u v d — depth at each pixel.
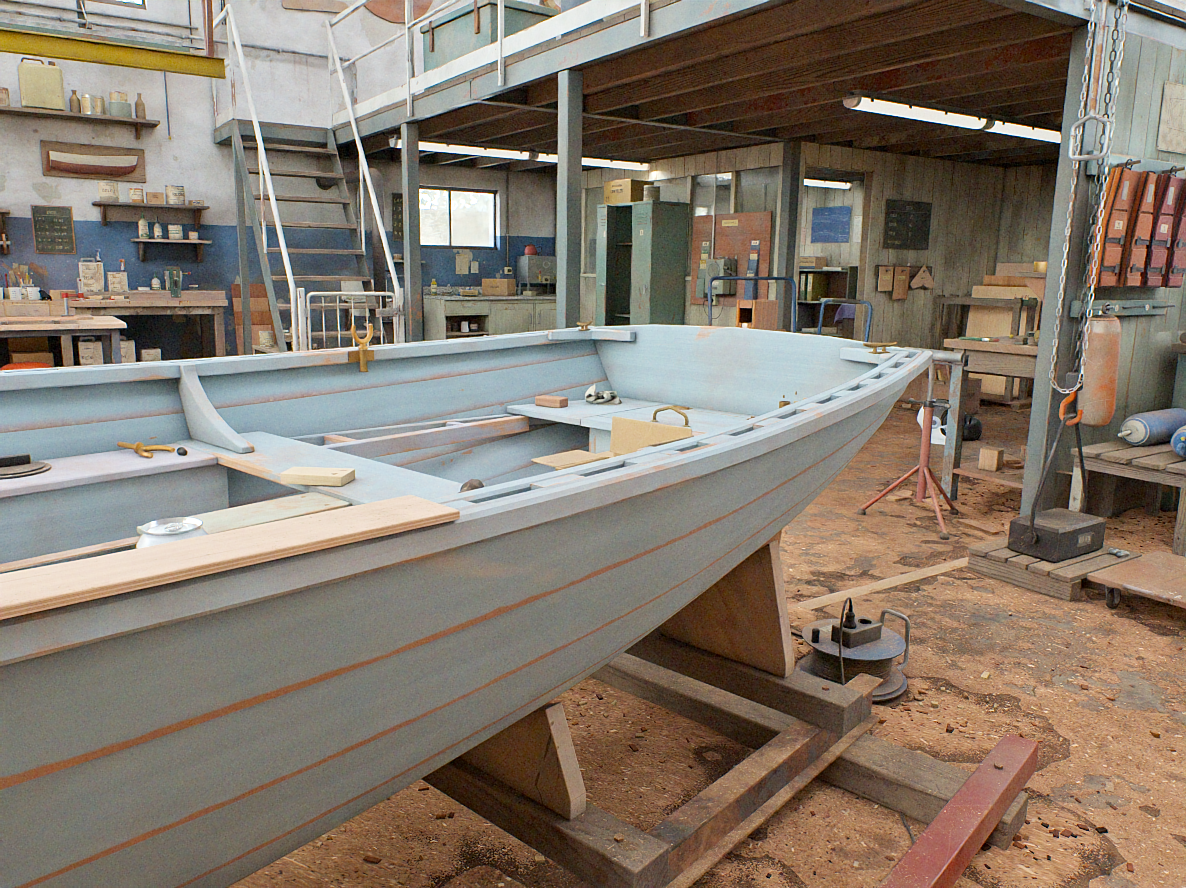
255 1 8.099
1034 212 8.451
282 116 8.387
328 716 0.882
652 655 2.246
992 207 8.646
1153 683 2.612
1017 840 1.847
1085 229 3.838
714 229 7.887
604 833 1.461
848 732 2.128
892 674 2.574
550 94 5.539
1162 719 2.400
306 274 8.748
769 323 2.716
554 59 4.728
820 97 5.468
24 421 1.902
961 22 3.684
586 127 6.826
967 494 4.765
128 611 0.637
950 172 8.205
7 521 1.675
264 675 0.782
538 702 1.346
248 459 1.911
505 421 2.596
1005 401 7.867
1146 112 3.955
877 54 4.564
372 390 2.475
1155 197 3.972
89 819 0.732
